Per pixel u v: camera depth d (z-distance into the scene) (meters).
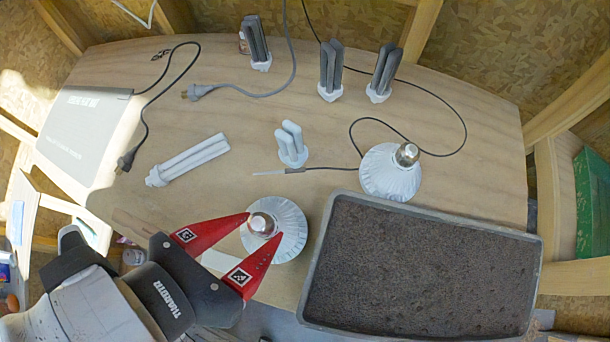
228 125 0.398
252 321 1.047
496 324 0.240
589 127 0.318
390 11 0.414
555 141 0.352
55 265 0.075
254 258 0.199
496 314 0.246
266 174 0.368
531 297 0.236
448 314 0.251
